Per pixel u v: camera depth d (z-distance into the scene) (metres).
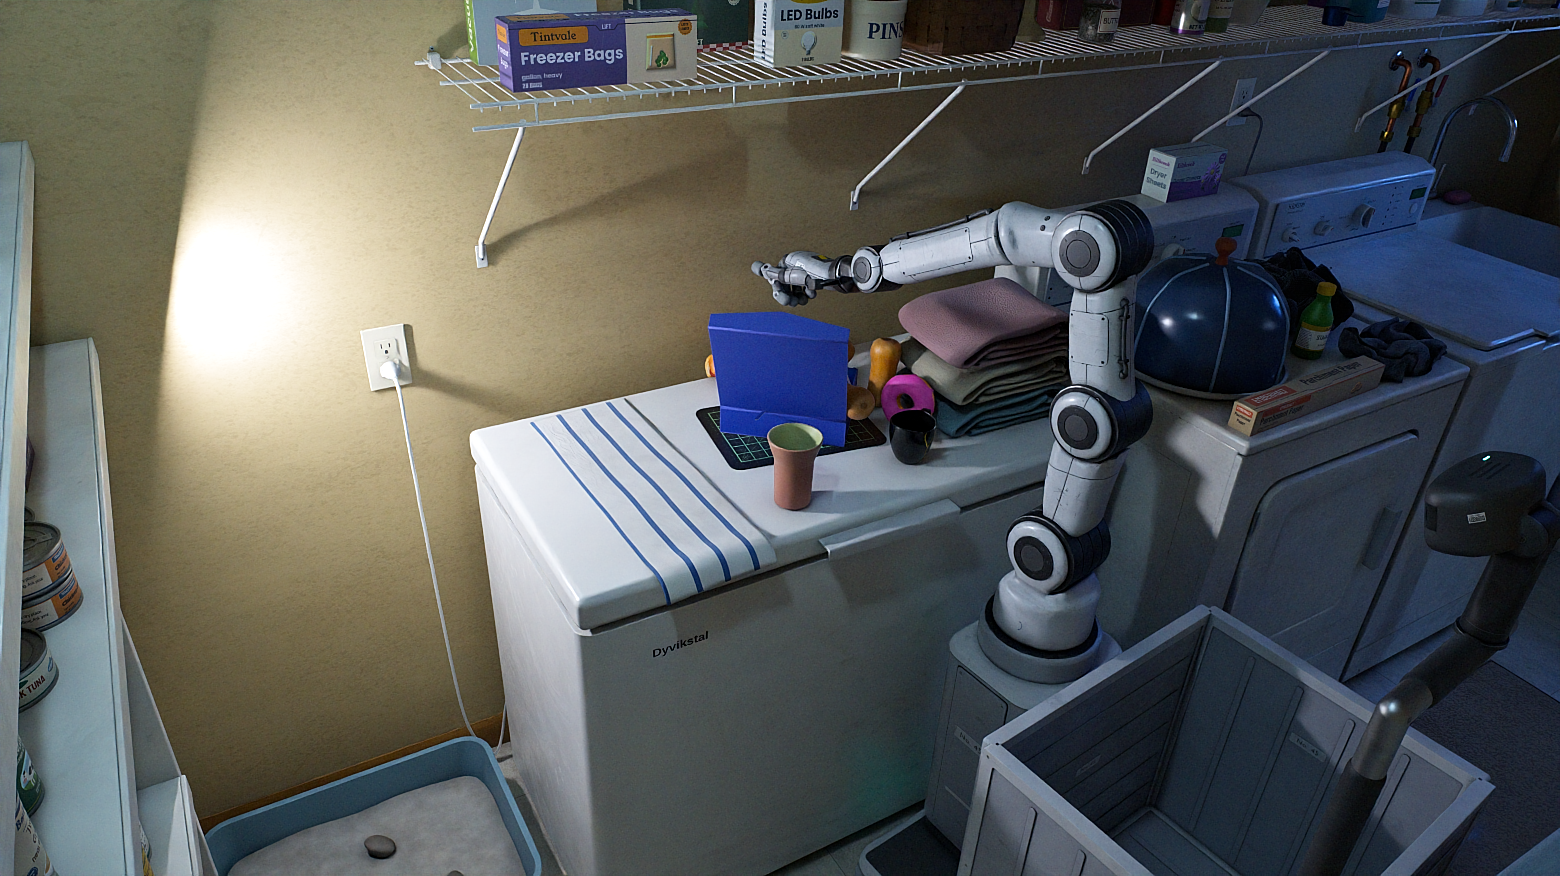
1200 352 1.919
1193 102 2.554
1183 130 2.582
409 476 1.942
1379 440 2.081
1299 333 2.118
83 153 1.455
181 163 1.521
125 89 1.445
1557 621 2.909
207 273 1.606
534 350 1.953
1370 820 1.661
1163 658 1.762
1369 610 2.499
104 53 1.414
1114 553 2.170
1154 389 1.986
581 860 1.883
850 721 1.962
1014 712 1.683
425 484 1.967
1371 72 2.860
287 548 1.885
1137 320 2.000
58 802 0.859
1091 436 1.482
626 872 1.828
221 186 1.561
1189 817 1.971
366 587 2.006
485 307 1.864
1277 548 2.049
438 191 1.727
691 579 1.546
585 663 1.559
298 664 2.008
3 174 1.291
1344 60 2.776
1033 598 1.662
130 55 1.430
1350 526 2.174
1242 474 1.865
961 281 2.435
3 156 1.350
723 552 1.586
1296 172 2.624
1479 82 3.154
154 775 1.252
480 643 2.209
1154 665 1.751
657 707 1.671
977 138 2.260
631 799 1.744
